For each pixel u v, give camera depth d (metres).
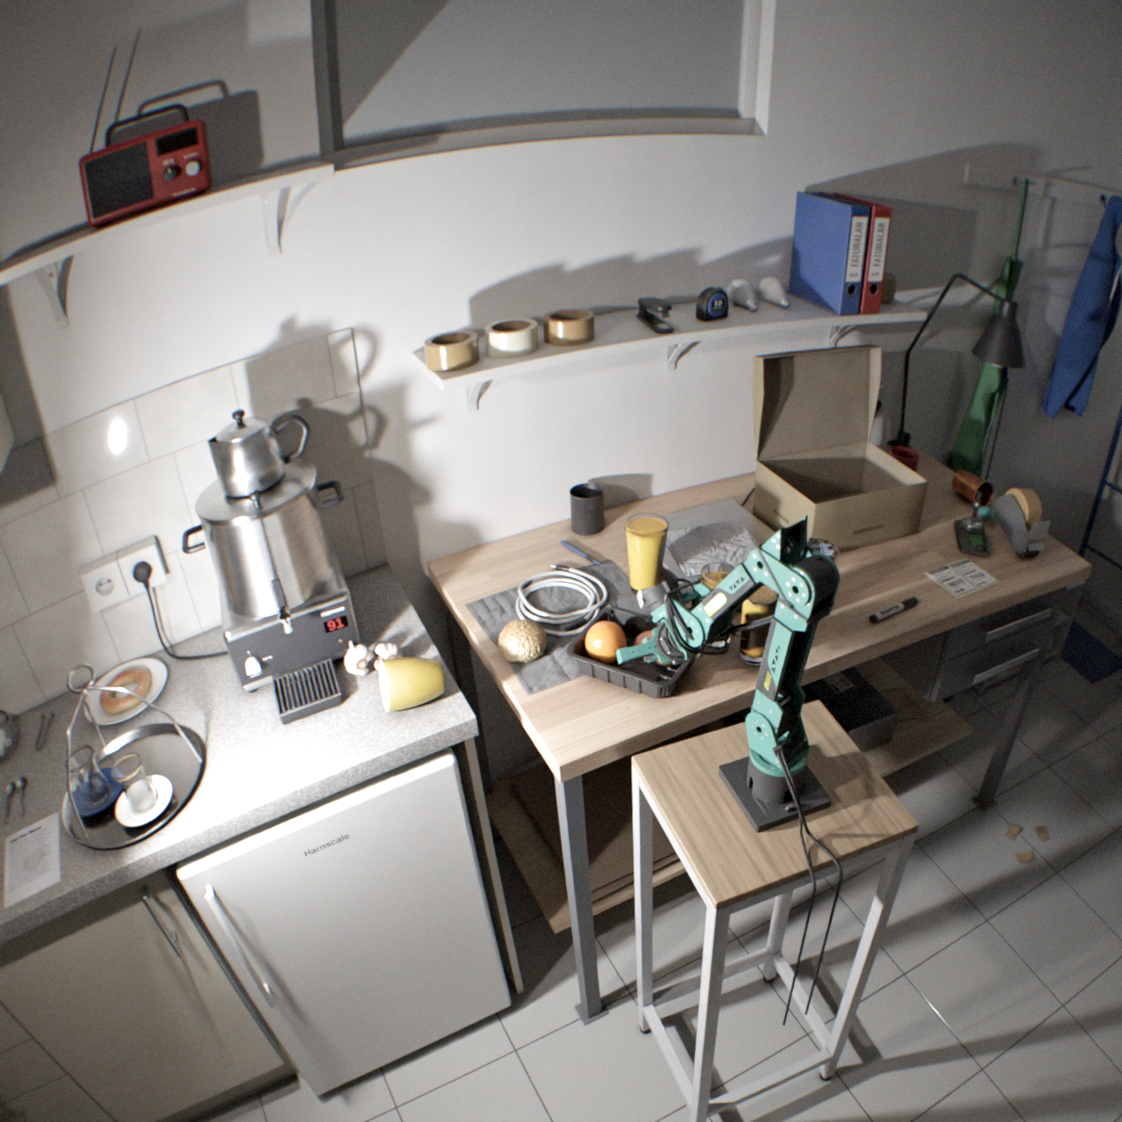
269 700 1.477
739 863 1.312
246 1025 1.649
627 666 1.595
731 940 2.285
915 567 1.917
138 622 1.513
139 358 1.199
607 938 2.271
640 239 1.606
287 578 1.378
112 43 0.785
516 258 1.499
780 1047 2.077
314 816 1.382
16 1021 1.263
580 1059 2.031
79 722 1.427
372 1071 1.966
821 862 1.320
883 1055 2.068
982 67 1.640
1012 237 2.094
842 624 1.741
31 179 0.858
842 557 1.924
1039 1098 1.988
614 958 2.230
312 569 1.415
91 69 0.795
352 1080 1.945
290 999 1.612
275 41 0.953
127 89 0.861
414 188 1.290
